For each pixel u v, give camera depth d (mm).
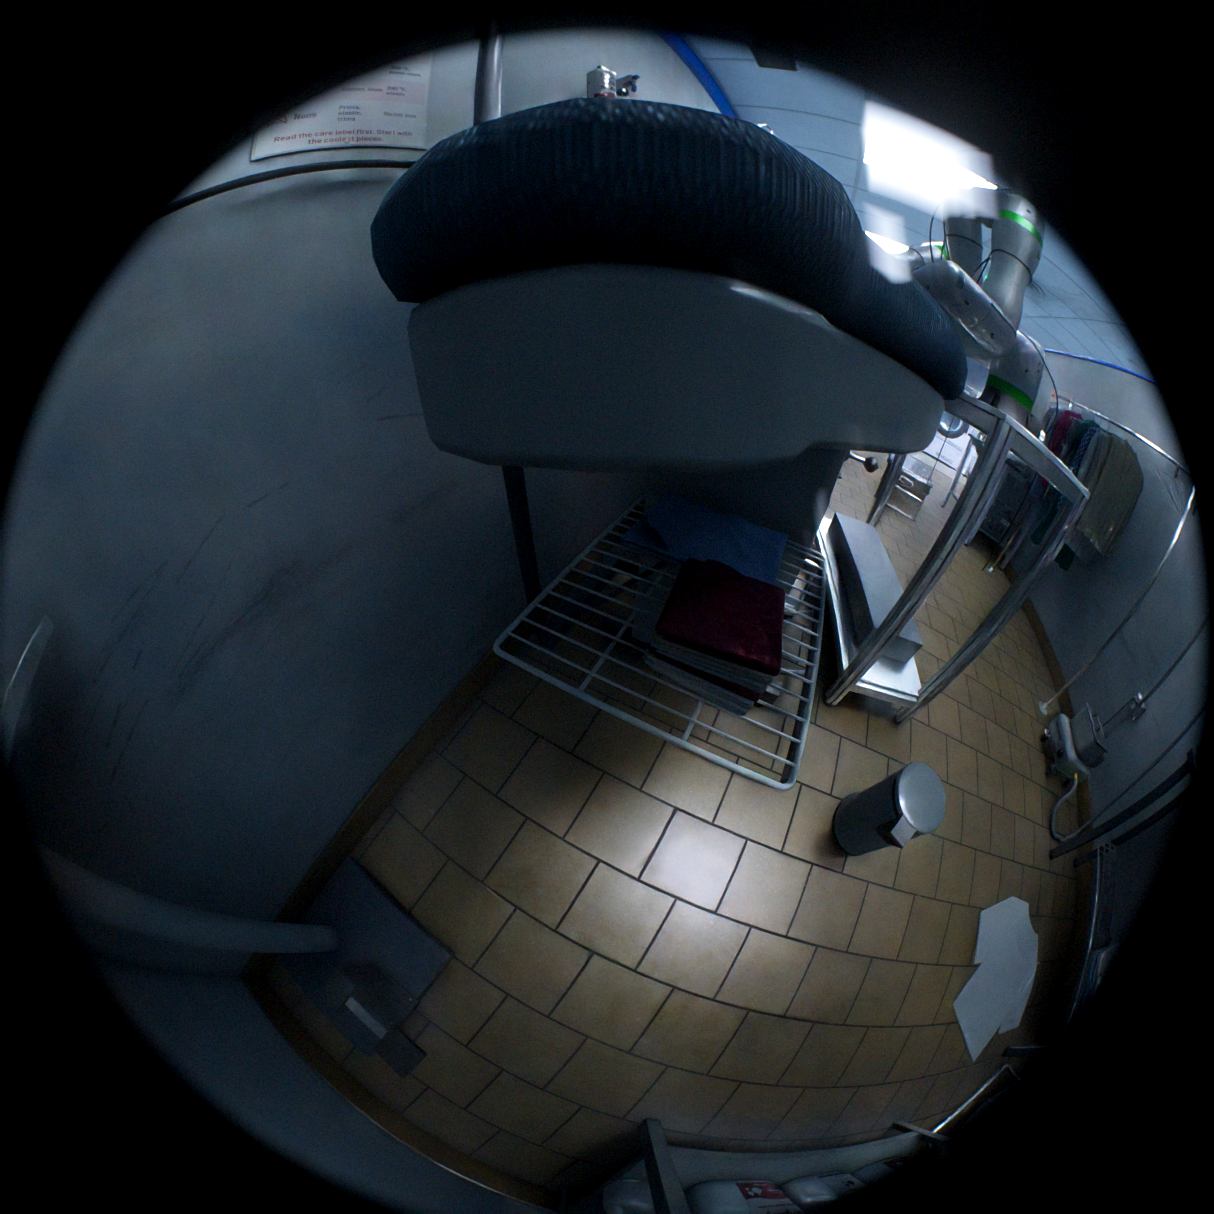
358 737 625
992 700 888
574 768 855
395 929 511
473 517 716
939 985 294
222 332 124
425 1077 275
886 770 789
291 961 372
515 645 1078
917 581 568
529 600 657
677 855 707
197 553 238
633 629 989
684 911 617
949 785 711
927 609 1248
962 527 420
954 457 2960
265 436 267
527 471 805
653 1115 241
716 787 813
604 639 1129
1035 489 889
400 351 374
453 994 461
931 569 512
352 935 476
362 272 229
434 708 841
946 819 642
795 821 734
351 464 413
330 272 191
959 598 1321
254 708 381
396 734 736
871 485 2217
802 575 1360
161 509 166
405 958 468
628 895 649
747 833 729
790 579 622
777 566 475
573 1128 213
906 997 319
